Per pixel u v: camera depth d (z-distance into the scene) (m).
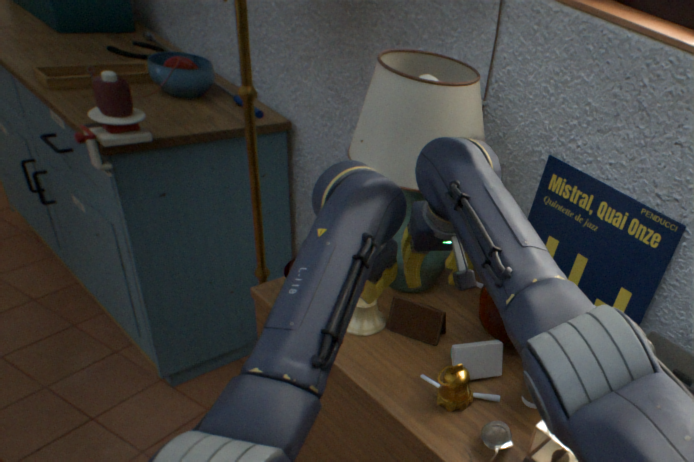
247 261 1.734
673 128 0.947
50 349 1.772
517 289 0.547
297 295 0.565
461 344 0.983
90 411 1.635
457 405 0.930
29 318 1.848
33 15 1.772
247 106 1.243
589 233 1.097
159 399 1.719
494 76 1.134
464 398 0.935
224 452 0.459
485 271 0.585
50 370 1.712
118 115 1.254
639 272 1.056
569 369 0.437
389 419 0.913
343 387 0.981
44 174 1.697
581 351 0.444
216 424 0.492
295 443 0.517
